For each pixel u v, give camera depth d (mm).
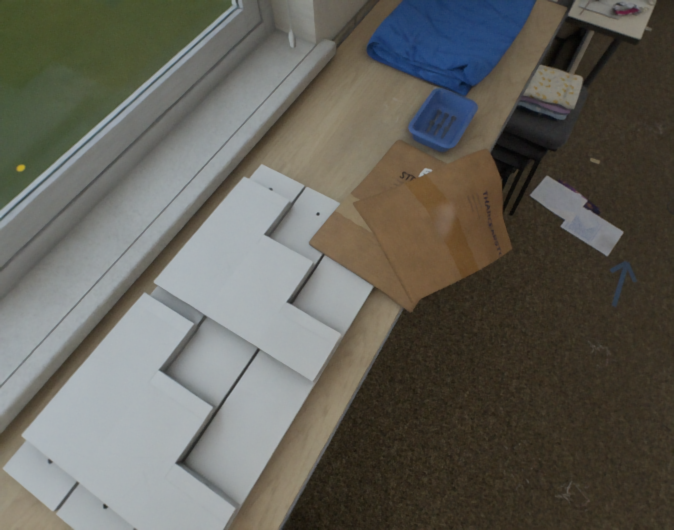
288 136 690
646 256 1943
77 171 539
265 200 598
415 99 727
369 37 800
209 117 664
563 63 2459
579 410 1642
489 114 711
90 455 451
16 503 457
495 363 1724
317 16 700
